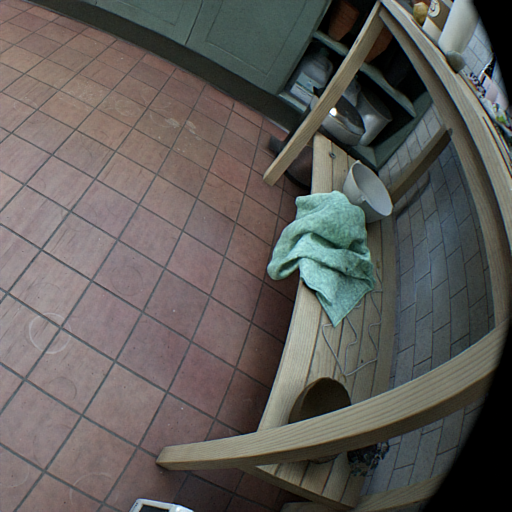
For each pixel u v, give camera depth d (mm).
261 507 678
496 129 257
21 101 1400
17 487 716
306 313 685
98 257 1066
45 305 972
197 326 975
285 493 694
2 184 1173
